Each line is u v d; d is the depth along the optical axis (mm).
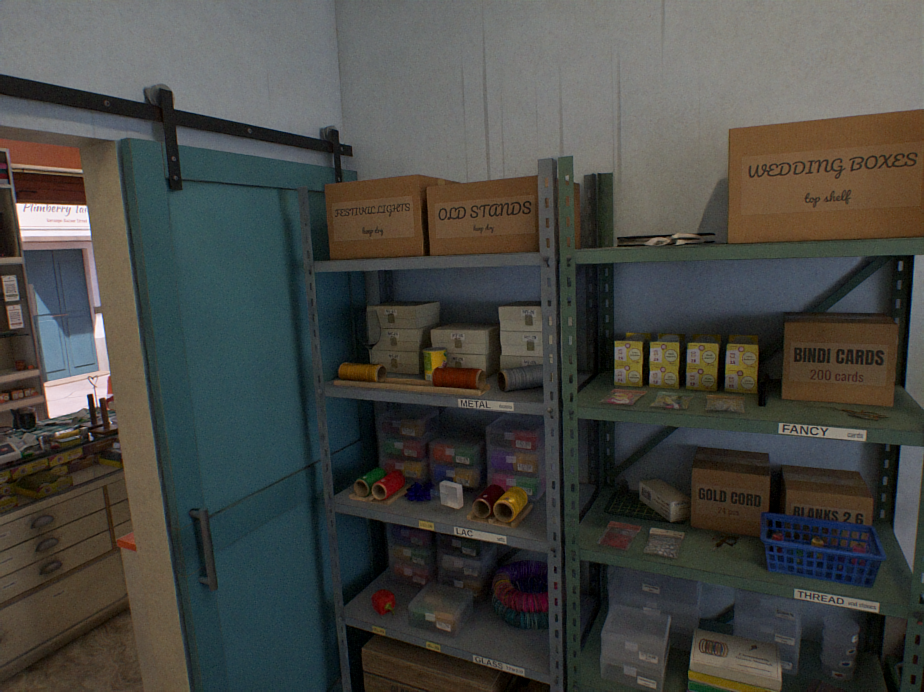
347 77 2230
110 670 2606
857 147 1233
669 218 1805
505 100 1973
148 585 1713
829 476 1620
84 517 2818
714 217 1748
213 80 1727
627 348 1710
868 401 1415
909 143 1194
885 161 1216
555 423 1576
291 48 2010
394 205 1783
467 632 1925
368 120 2219
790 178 1293
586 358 1993
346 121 2263
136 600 1934
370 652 2064
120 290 1548
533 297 2042
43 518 2636
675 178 1778
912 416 1313
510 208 1605
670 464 1925
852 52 1532
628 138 1820
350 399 2289
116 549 2970
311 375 2083
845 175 1250
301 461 2049
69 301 9500
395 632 1954
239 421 1795
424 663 1986
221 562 1746
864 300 1612
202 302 1662
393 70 2139
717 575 1452
